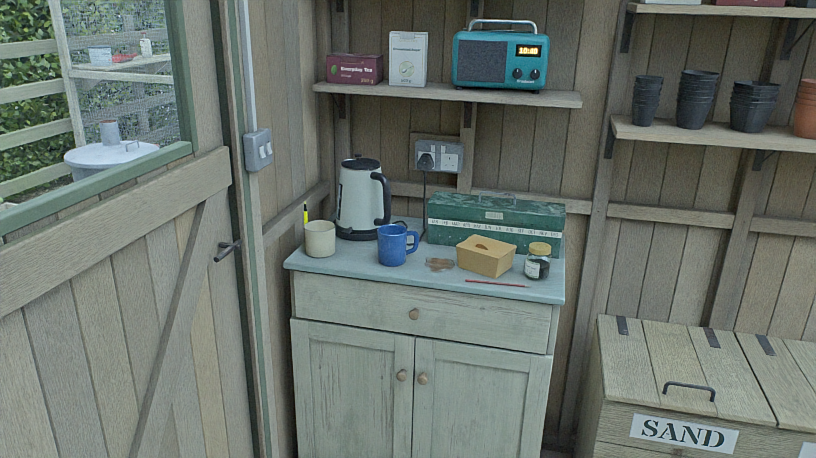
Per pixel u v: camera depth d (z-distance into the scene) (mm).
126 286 1078
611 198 1826
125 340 1096
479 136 1853
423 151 1838
